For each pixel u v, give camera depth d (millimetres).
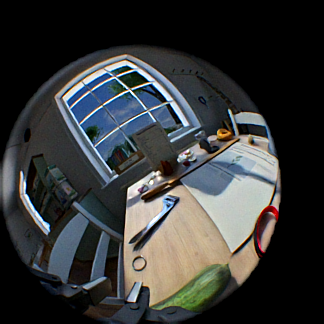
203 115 631
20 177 559
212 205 129
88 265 945
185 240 121
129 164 774
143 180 473
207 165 224
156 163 409
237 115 164
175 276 76
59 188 569
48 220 897
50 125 496
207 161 235
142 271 109
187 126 790
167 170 336
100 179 827
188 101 556
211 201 137
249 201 66
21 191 727
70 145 670
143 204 292
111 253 834
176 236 139
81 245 769
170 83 465
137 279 96
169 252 120
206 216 129
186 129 805
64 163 731
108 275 694
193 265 76
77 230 250
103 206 904
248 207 63
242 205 76
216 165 195
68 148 678
